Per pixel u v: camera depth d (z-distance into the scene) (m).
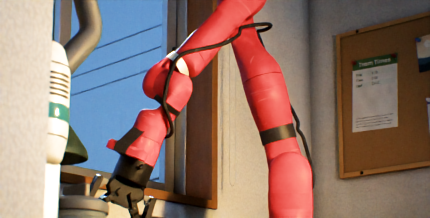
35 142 1.027
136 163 2.095
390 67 2.869
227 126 2.737
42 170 1.028
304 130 3.001
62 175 2.264
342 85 2.968
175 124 2.760
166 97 2.111
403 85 2.830
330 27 3.051
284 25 3.011
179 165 2.721
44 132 1.038
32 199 1.013
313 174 2.248
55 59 1.228
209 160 2.658
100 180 2.091
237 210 2.712
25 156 1.015
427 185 2.734
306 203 2.161
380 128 2.852
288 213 2.155
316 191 2.971
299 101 3.006
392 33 2.887
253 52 2.284
